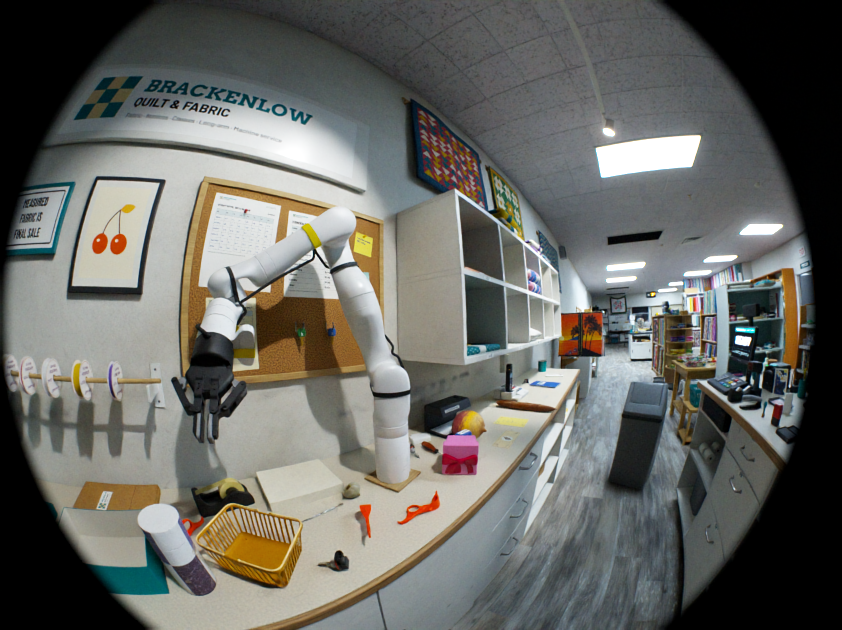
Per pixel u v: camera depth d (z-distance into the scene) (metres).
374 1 0.481
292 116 0.626
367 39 0.732
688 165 1.008
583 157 1.587
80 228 0.194
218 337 0.325
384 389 0.579
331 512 0.440
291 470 0.562
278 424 0.617
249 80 0.480
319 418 0.714
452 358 0.792
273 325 0.625
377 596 0.250
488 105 1.240
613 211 2.439
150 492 0.263
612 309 11.484
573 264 5.399
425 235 0.881
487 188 1.722
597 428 2.303
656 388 1.176
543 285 1.821
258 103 0.527
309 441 0.679
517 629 0.369
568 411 1.633
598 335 2.378
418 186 1.118
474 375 1.385
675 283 6.496
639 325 7.981
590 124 1.167
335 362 0.760
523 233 2.175
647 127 0.913
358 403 0.824
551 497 1.352
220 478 0.459
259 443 0.566
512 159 1.844
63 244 0.156
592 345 2.418
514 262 1.325
